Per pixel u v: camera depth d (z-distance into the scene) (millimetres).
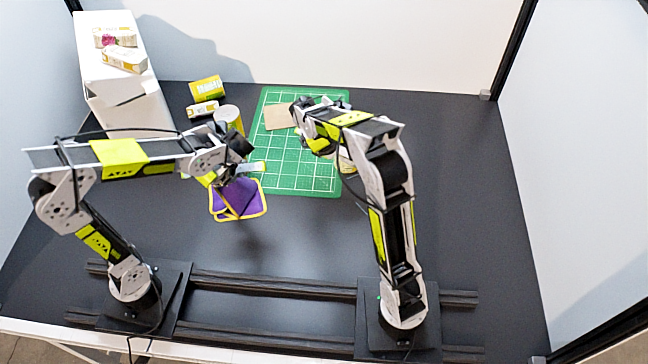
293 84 1495
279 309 928
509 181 1128
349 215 1074
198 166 721
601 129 732
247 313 923
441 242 1020
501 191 1108
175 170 696
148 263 945
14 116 1013
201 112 1271
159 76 1411
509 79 1223
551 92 943
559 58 908
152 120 1051
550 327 870
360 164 632
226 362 862
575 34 838
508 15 1103
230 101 1346
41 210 563
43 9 1076
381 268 752
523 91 1112
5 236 1008
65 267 997
